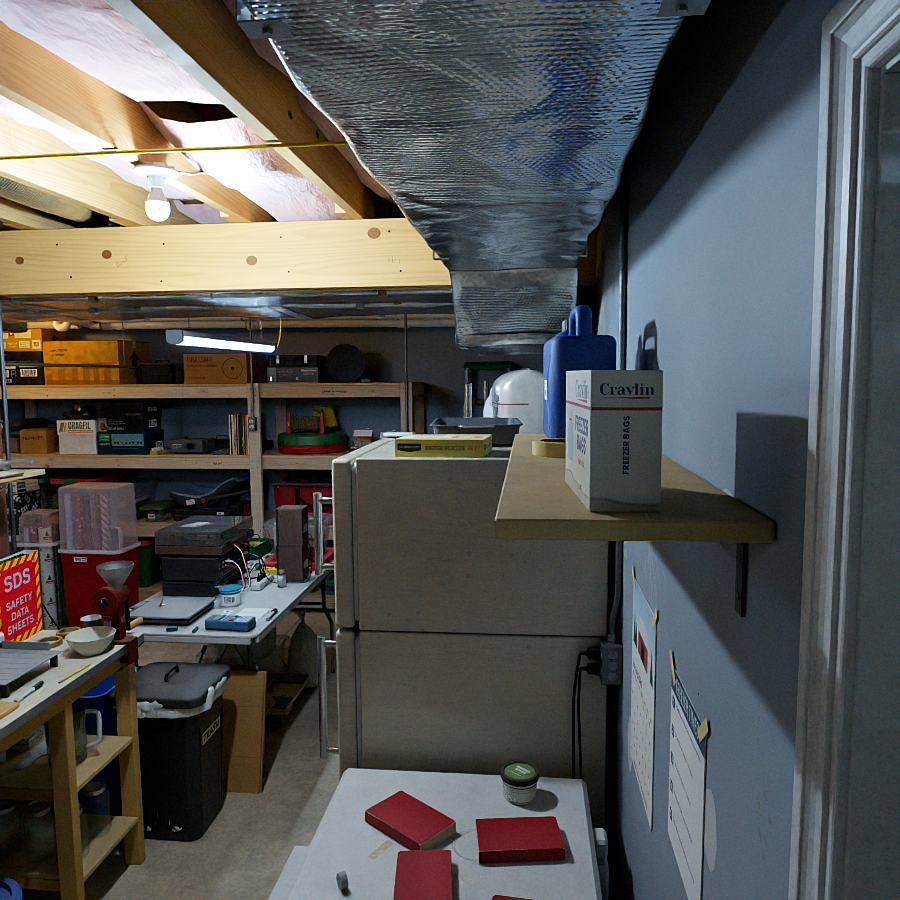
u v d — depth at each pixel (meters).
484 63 0.737
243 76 1.464
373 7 0.622
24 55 1.405
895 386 0.478
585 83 0.790
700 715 0.956
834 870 0.518
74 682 2.293
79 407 5.742
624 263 1.681
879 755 0.502
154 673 2.991
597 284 2.428
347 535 1.848
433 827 1.547
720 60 0.860
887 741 0.501
